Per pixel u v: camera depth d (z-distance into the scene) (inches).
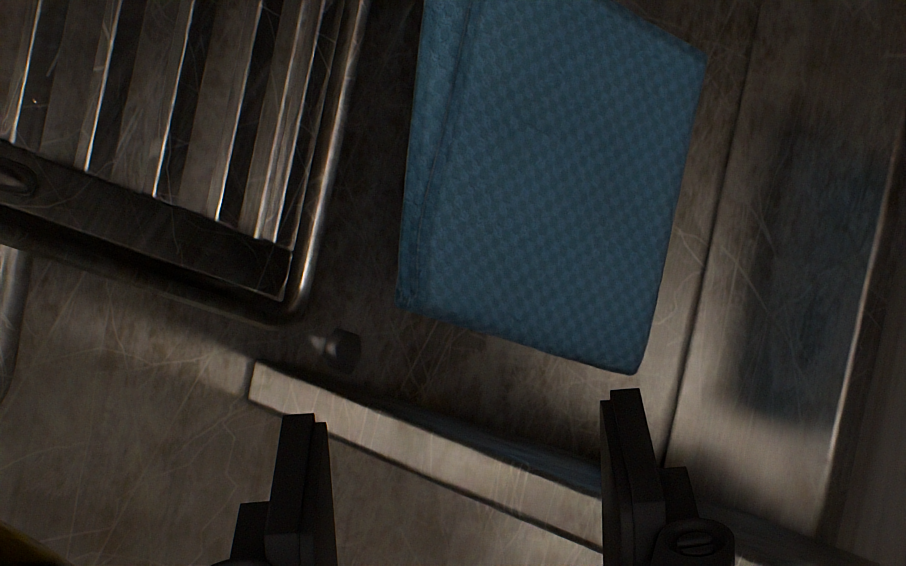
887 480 26.10
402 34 22.20
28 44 17.14
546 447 24.53
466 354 24.01
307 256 19.88
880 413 26.32
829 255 26.30
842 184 26.32
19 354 18.93
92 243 19.12
